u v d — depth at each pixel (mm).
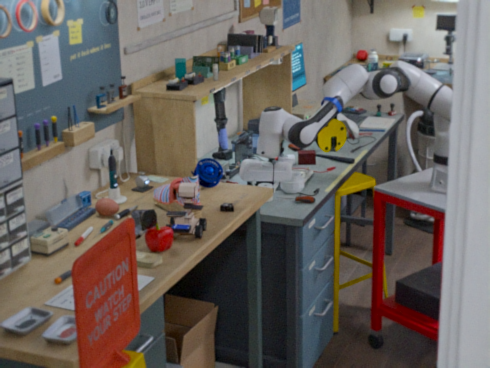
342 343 3964
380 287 3817
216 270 3465
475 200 449
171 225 2726
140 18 3389
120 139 3342
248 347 3512
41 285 2436
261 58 3912
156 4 3496
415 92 3491
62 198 3017
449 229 517
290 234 3263
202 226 2775
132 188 3184
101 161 3146
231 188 3186
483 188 445
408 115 5753
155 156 3383
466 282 464
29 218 2852
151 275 2486
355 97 5602
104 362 1714
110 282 1720
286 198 3401
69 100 2966
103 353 1713
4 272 2460
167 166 3375
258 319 3296
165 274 2491
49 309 2297
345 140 4022
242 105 4432
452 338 488
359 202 5164
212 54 3956
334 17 5740
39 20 2767
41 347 2107
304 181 3600
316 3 5366
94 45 3075
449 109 3469
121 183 3262
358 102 5604
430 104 3505
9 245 2614
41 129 2834
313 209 3323
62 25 2885
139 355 1776
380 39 6087
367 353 3876
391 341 3974
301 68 4672
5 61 2631
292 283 3319
